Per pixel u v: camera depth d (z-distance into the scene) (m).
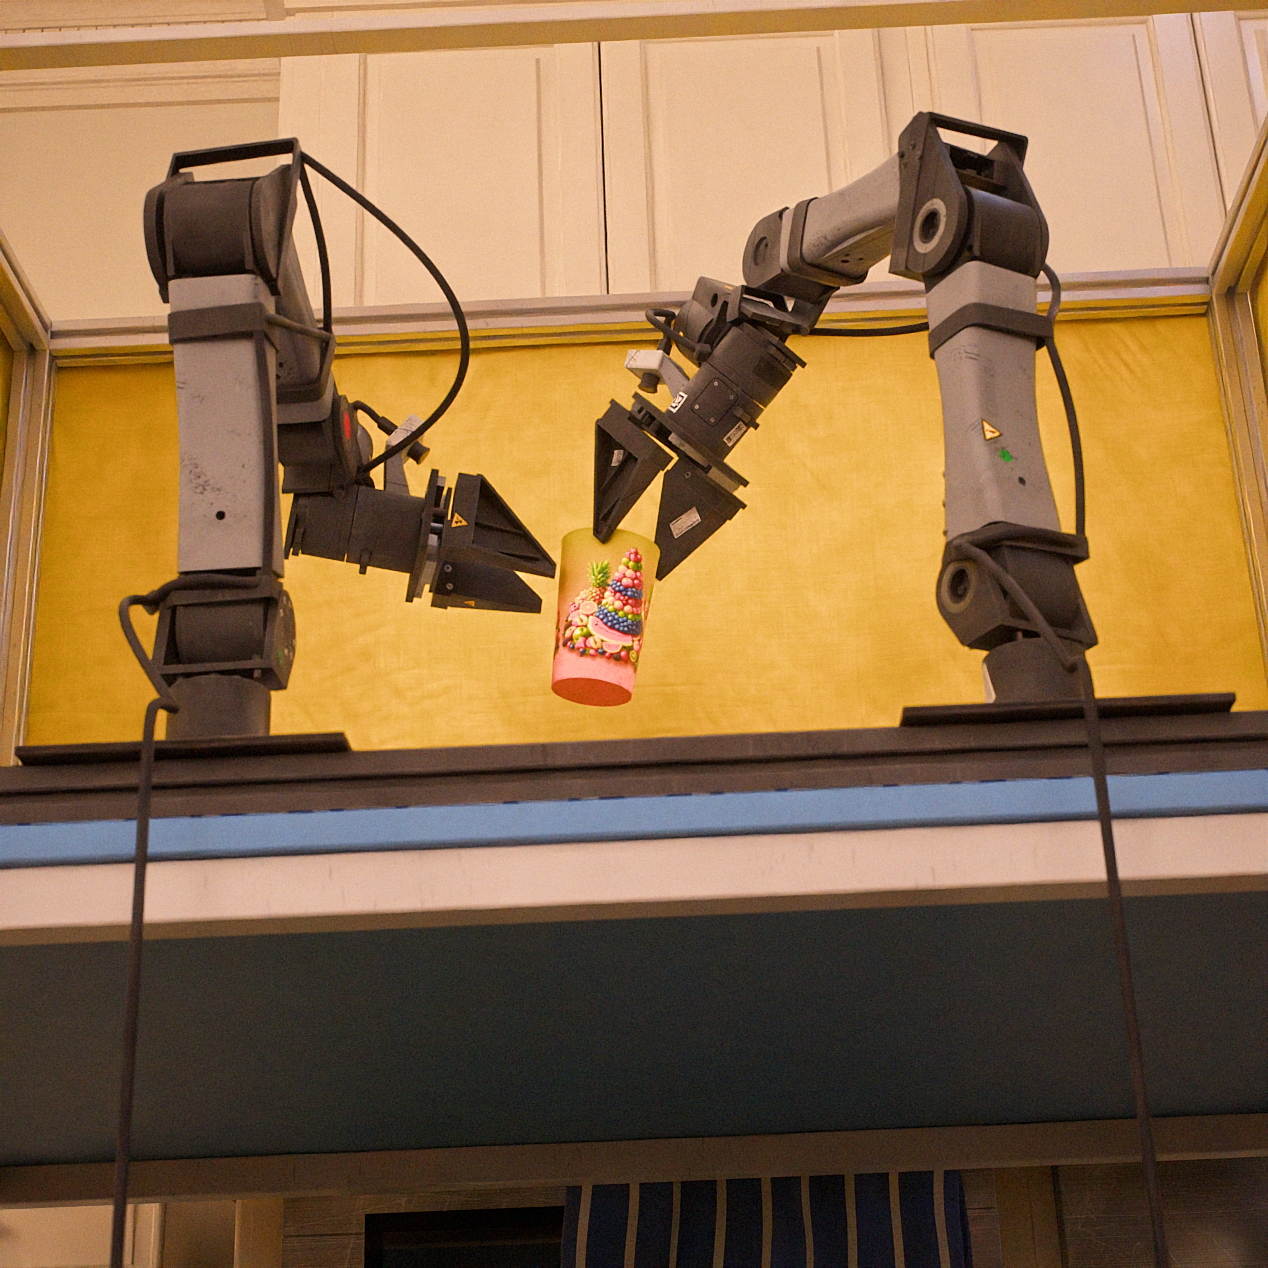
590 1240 2.139
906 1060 1.755
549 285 2.726
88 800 1.216
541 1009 1.546
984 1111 1.975
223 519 1.349
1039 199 2.757
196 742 1.205
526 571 1.653
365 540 1.648
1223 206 2.753
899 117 2.836
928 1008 1.588
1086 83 2.829
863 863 1.178
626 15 1.992
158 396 2.456
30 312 2.355
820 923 1.362
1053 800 1.179
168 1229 2.320
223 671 1.306
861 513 2.365
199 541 1.337
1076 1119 2.029
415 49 2.024
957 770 1.200
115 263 3.490
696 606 2.322
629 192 2.770
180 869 1.188
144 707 2.304
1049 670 1.275
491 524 1.657
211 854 1.185
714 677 2.286
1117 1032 1.687
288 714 2.294
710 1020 1.598
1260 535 2.281
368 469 1.668
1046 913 1.360
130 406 2.453
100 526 2.387
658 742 1.212
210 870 1.188
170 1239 2.327
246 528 1.337
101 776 1.214
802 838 1.185
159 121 3.603
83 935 1.197
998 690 1.286
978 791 1.182
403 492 1.683
